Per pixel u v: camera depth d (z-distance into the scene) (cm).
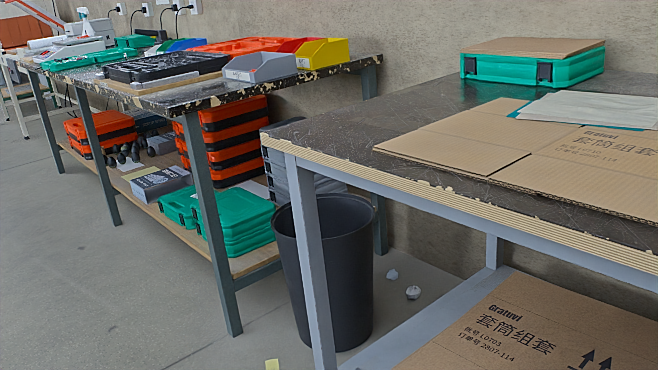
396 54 176.8
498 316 130.1
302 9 209.1
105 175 252.3
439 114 101.2
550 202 61.1
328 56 166.4
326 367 121.2
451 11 153.6
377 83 188.7
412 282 188.0
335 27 196.9
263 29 236.1
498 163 72.3
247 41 211.0
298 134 98.7
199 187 149.2
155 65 175.7
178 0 288.4
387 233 212.4
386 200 206.1
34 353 171.5
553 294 135.7
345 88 203.9
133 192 238.3
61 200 305.5
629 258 51.1
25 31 460.2
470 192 66.2
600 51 115.8
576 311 128.2
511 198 63.3
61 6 509.5
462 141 82.6
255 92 150.4
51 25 448.4
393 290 184.7
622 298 139.2
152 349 167.8
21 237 261.6
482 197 64.4
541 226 58.2
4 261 238.1
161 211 215.9
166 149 294.3
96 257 232.5
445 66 162.1
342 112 110.5
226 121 227.1
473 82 124.0
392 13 172.2
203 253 180.5
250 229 175.0
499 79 120.2
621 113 86.5
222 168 230.8
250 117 234.8
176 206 210.7
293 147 94.5
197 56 192.5
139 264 222.3
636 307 136.7
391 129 95.3
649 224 53.7
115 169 278.6
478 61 123.3
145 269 217.7
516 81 116.9
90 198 303.3
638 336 117.2
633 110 88.0
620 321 122.7
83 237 253.8
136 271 216.9
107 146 304.2
